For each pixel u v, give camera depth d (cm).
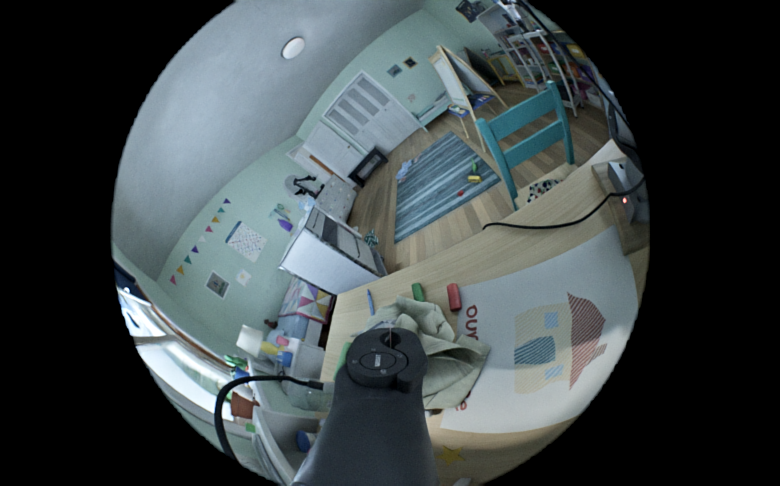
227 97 77.2
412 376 7.5
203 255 138.4
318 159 447.8
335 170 461.6
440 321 19.7
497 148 39.6
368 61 246.7
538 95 21.5
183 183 85.2
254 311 168.6
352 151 410.8
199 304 108.1
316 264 111.1
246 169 241.6
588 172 10.0
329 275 117.6
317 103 326.7
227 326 127.7
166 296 60.7
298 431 14.3
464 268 24.2
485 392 10.4
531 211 18.7
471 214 116.7
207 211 160.9
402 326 20.7
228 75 54.2
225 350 76.4
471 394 11.4
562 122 22.6
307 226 101.4
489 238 23.3
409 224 172.2
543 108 23.6
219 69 38.4
